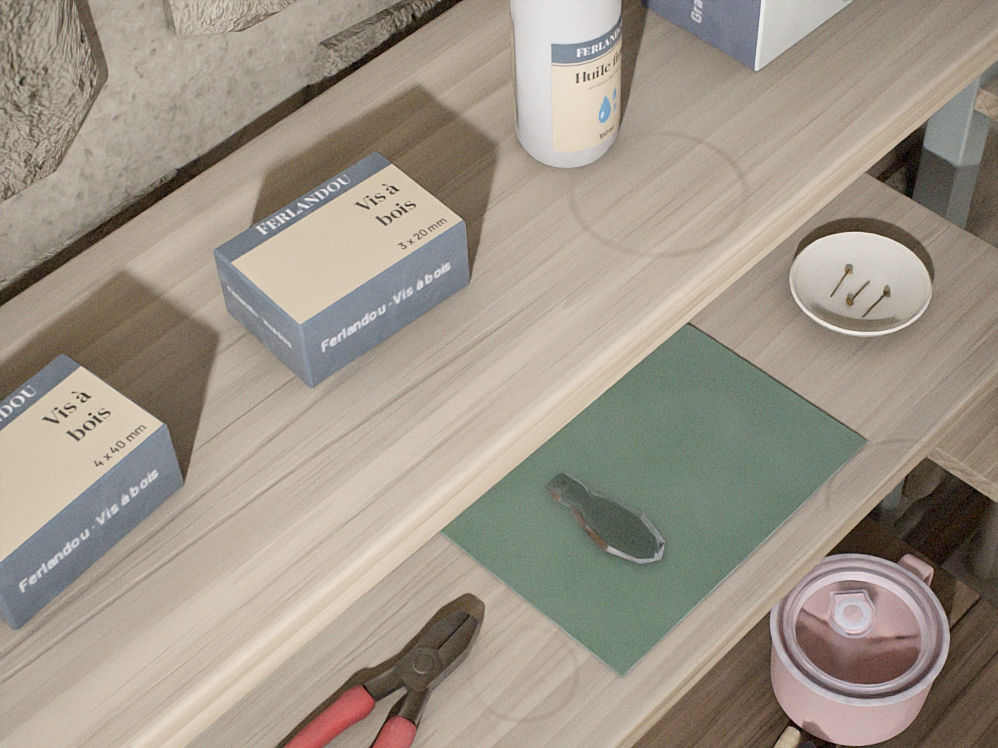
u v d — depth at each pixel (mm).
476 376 647
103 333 666
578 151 706
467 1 787
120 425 592
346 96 748
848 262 1114
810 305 1085
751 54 745
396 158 723
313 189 662
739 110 735
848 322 1082
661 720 1391
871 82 744
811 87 743
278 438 631
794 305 1098
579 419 1043
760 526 990
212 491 617
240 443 630
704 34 760
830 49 759
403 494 614
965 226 1498
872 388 1054
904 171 1343
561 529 992
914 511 1915
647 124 732
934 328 1083
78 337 665
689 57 758
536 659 941
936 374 1059
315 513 609
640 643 943
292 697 931
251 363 654
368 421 635
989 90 1221
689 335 1082
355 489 616
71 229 722
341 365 648
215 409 641
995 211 1536
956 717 1384
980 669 1411
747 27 737
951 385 1053
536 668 938
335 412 638
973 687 1401
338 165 721
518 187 710
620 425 1039
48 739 556
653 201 702
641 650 941
